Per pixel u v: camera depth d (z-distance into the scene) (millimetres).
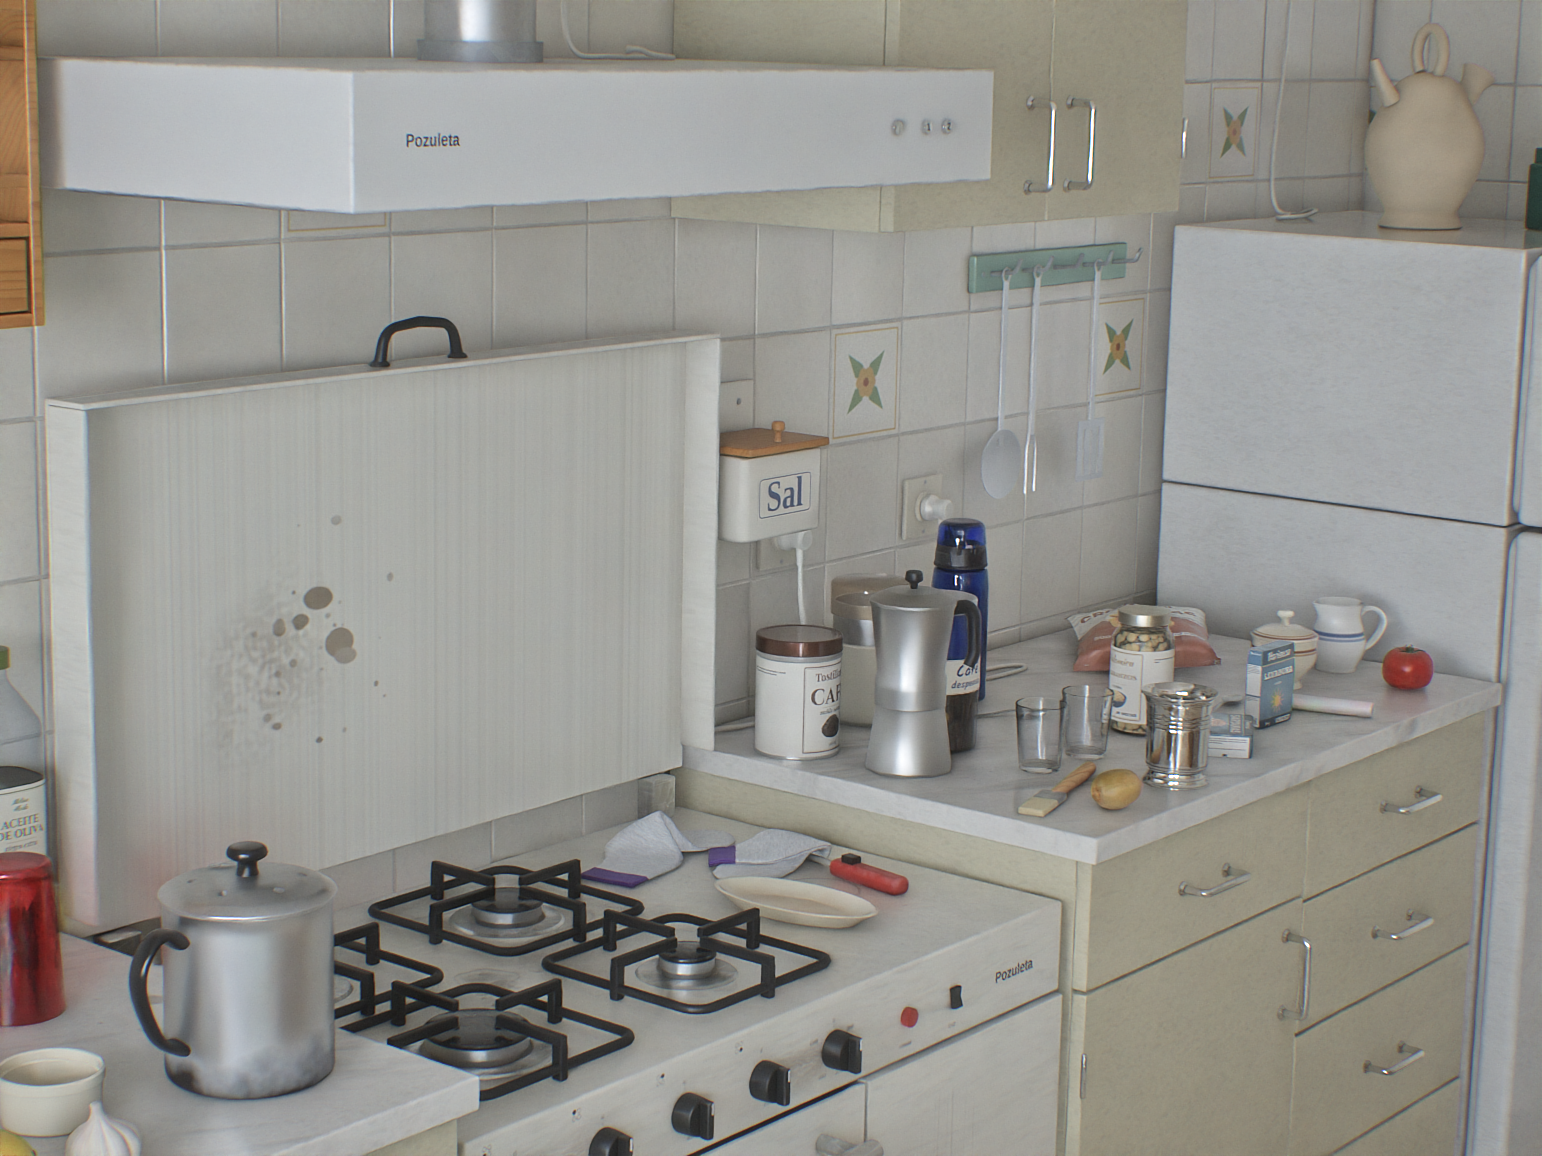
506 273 3076
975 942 2906
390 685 2951
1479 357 3778
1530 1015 3920
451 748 3035
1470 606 3836
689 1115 2540
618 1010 2666
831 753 3318
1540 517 3754
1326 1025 3525
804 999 2706
